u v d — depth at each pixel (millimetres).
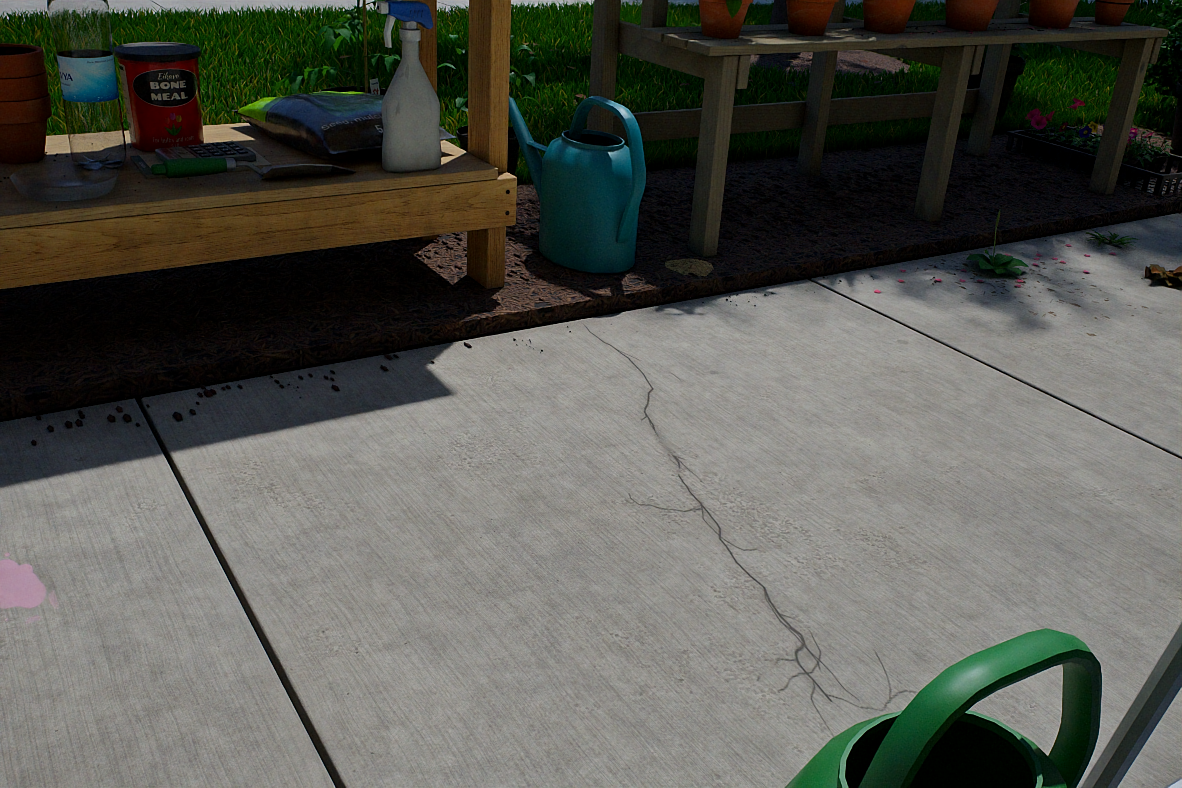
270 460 1504
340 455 1527
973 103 3259
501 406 1691
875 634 1235
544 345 1911
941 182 2593
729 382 1817
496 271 2050
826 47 2233
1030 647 706
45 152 1839
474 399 1707
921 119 3628
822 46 2226
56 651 1131
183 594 1228
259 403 1654
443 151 2006
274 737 1040
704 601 1272
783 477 1543
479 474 1502
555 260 2194
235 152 1835
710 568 1332
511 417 1660
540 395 1733
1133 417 1785
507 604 1246
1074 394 1853
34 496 1390
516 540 1363
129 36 4103
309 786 989
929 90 4113
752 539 1395
